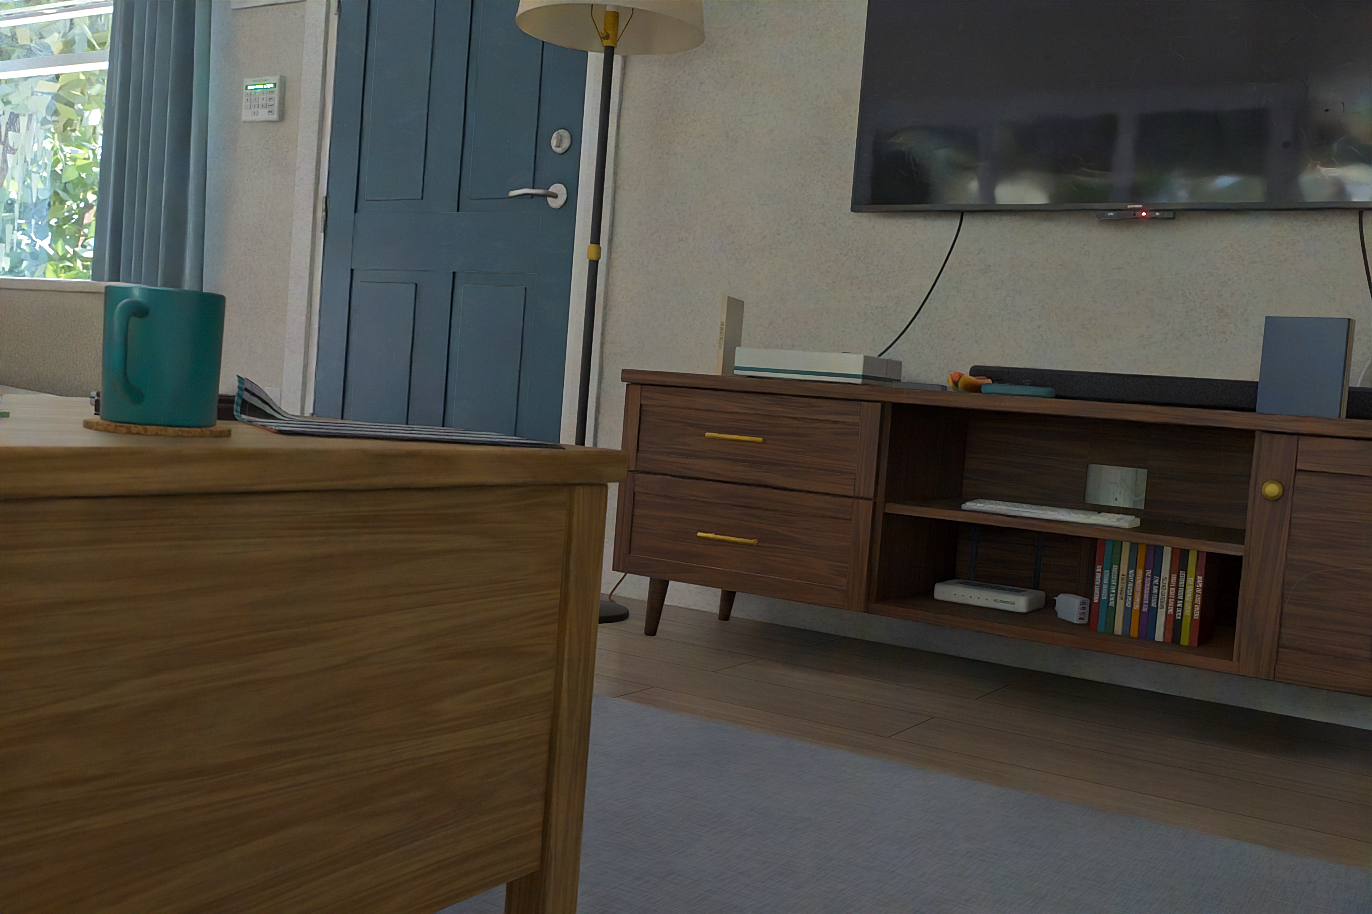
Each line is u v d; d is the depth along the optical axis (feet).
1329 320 7.423
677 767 6.093
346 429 3.813
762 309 10.401
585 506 4.014
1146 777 6.636
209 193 13.811
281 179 13.244
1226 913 4.783
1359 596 6.887
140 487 2.673
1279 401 7.592
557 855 4.061
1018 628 7.881
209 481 2.812
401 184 12.415
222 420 4.007
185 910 2.952
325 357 12.937
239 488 2.881
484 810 3.798
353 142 12.730
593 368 11.188
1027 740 7.207
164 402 3.079
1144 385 8.383
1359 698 8.175
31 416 3.427
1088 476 9.081
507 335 11.757
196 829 2.957
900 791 5.989
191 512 2.867
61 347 7.322
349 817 3.350
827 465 8.477
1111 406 7.487
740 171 10.500
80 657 2.677
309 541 3.155
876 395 8.235
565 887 4.112
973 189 9.243
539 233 11.558
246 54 13.507
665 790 5.728
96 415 3.727
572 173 11.370
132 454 2.651
